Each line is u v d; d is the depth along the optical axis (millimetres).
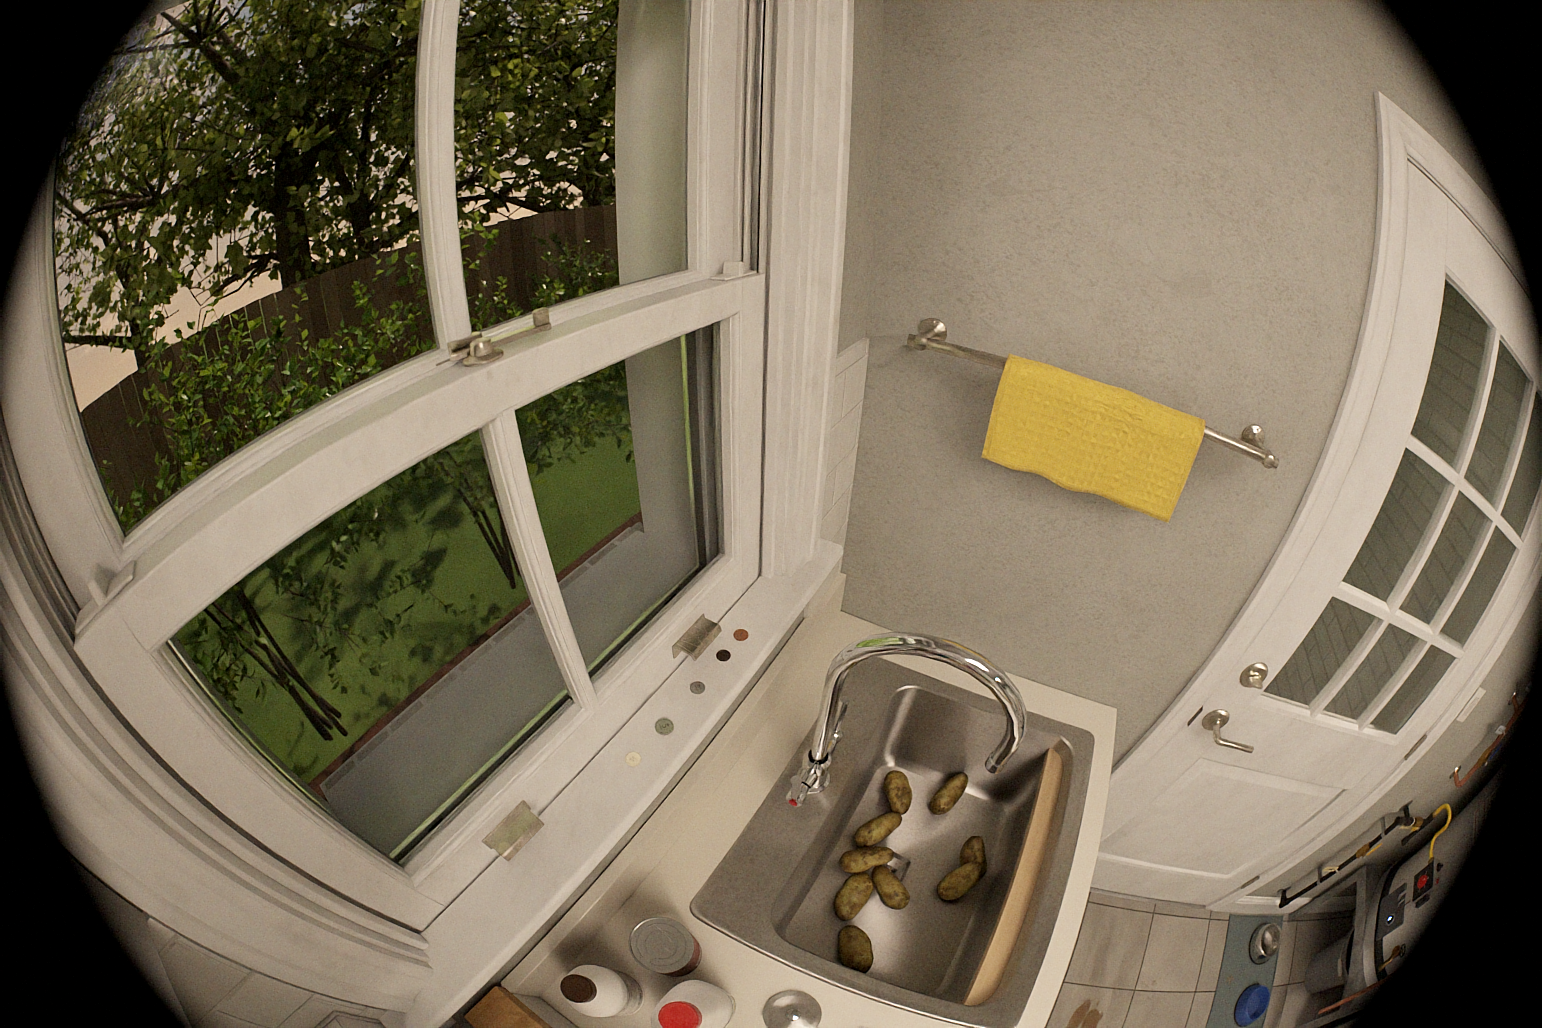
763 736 789
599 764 468
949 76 482
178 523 127
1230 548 554
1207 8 219
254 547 155
